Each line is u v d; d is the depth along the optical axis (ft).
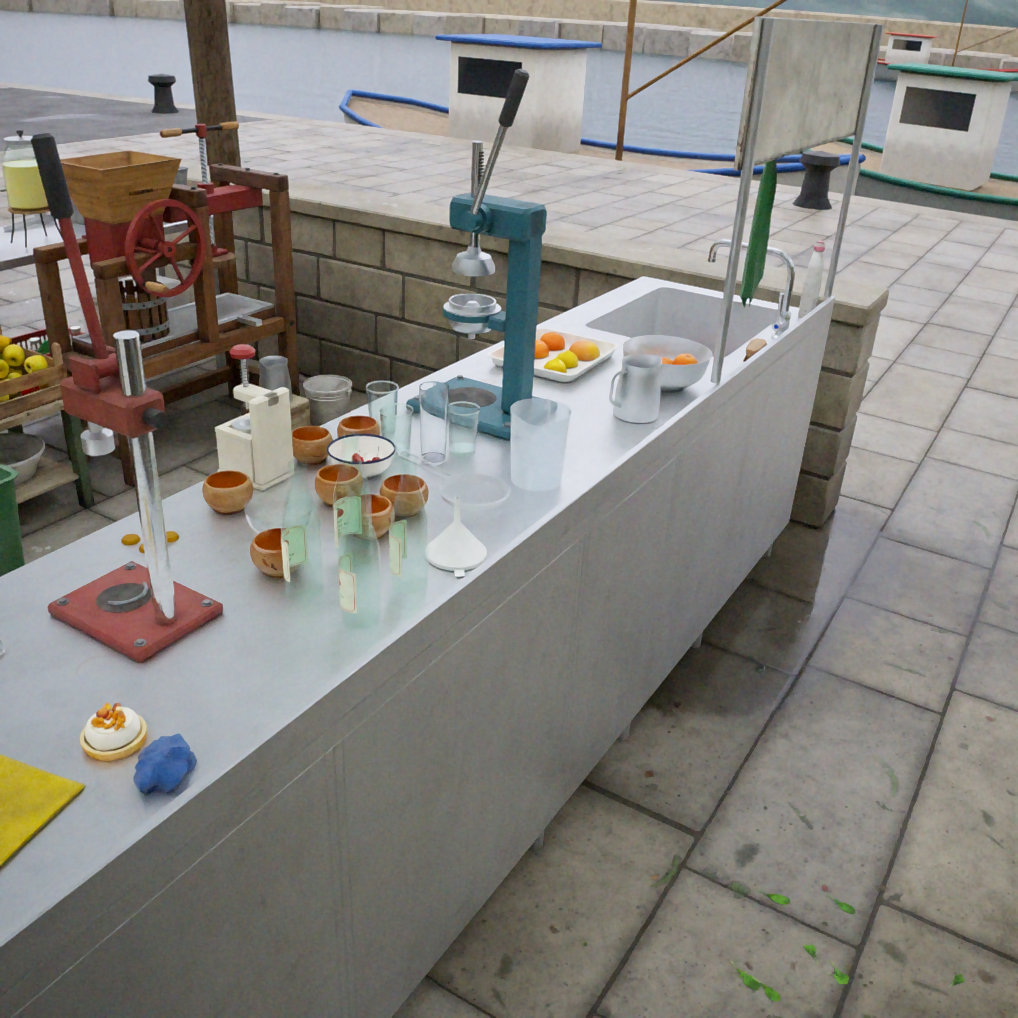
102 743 3.805
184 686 4.268
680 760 8.161
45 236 12.403
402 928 5.292
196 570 5.104
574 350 8.286
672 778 7.967
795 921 6.752
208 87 25.763
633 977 6.306
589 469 6.420
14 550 8.818
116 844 3.222
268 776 3.800
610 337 8.905
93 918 3.170
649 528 6.901
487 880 6.191
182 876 3.514
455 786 5.344
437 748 5.015
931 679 9.308
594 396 7.582
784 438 9.704
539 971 6.315
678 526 7.484
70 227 3.869
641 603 7.248
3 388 10.116
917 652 9.694
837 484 11.984
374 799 4.595
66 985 3.145
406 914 5.283
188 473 12.385
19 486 10.930
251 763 3.680
